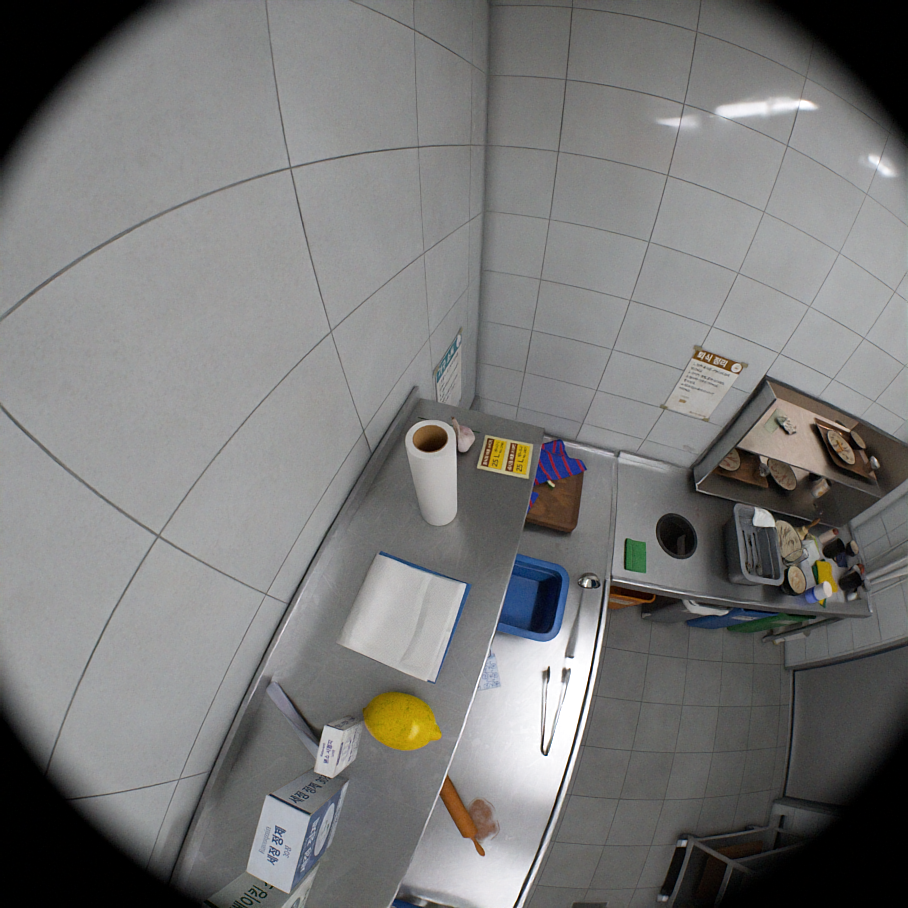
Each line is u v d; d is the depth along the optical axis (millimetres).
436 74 344
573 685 817
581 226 770
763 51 219
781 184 438
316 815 176
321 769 225
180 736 190
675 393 1061
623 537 1150
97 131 63
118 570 155
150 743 150
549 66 459
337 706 338
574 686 815
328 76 192
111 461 148
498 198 782
